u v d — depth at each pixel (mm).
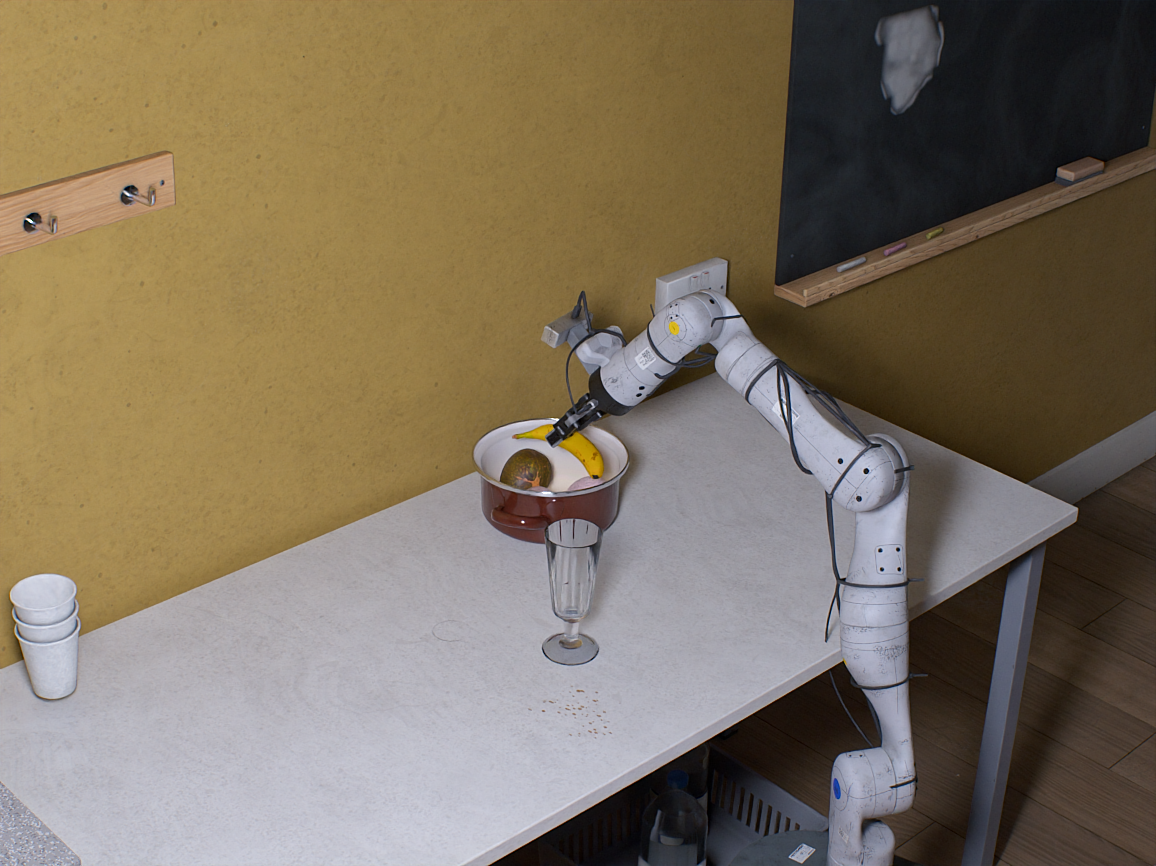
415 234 2846
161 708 2502
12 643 2590
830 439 2545
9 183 2342
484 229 2940
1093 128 4057
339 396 2854
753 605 2764
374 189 2760
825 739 3744
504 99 2873
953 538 2942
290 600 2740
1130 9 4001
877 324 3760
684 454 3153
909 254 3619
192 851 2255
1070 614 4155
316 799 2351
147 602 2734
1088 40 3925
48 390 2491
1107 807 3569
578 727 2498
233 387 2708
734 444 3188
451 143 2831
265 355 2728
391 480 2990
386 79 2703
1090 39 3929
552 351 3141
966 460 3162
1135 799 3591
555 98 2945
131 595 2708
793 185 3407
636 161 3121
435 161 2822
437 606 2738
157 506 2686
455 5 2742
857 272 3523
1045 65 3842
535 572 2825
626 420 3251
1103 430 4591
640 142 3111
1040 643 4054
